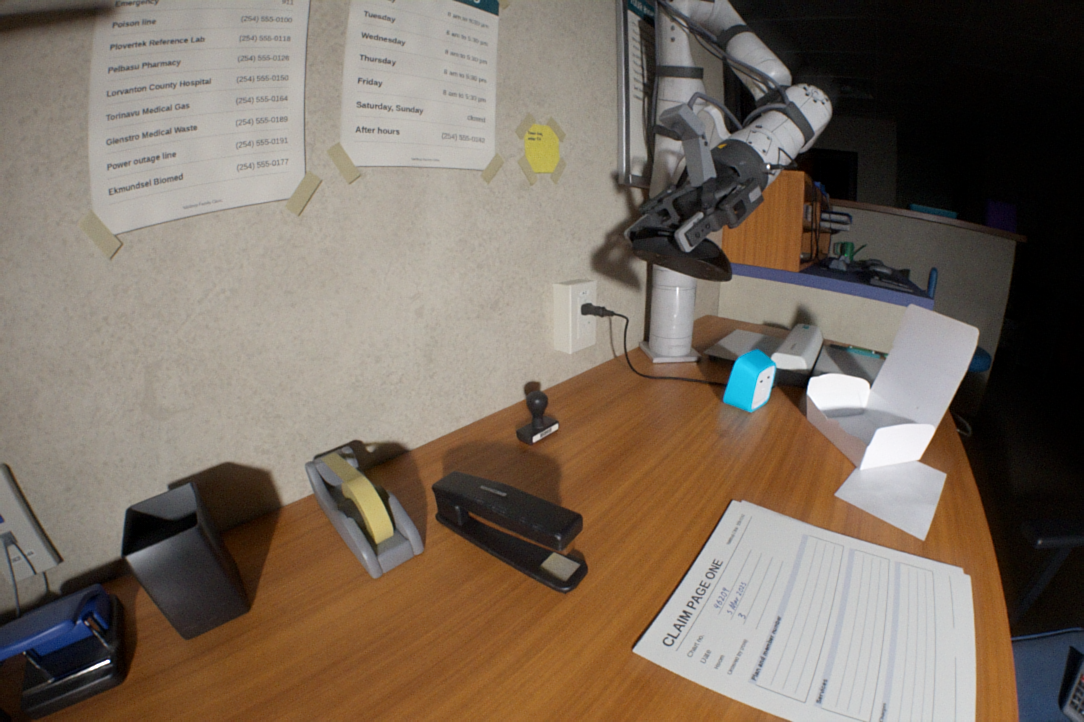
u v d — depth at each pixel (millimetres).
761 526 359
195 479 287
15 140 89
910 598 235
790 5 1692
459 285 513
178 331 259
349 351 413
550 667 233
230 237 282
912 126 3191
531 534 296
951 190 4136
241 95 243
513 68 478
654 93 614
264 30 232
